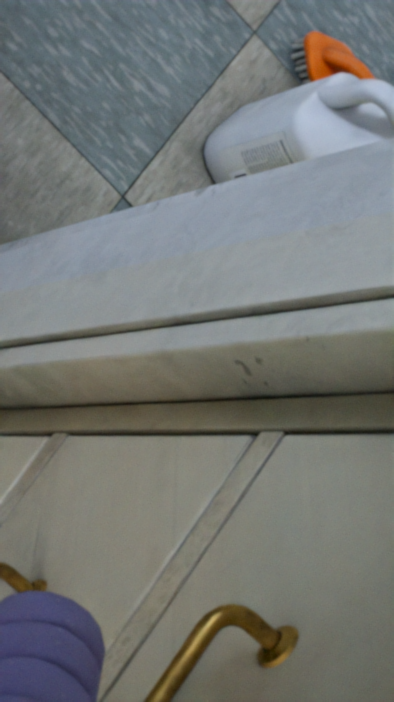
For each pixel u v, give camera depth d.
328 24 1.458
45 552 0.762
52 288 0.937
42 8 1.290
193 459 0.716
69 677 0.144
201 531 0.660
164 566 0.662
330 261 0.662
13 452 0.900
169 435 0.767
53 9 1.296
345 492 0.595
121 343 0.793
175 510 0.691
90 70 1.313
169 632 0.615
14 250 1.073
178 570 0.649
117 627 0.650
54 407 0.914
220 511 0.660
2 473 0.888
